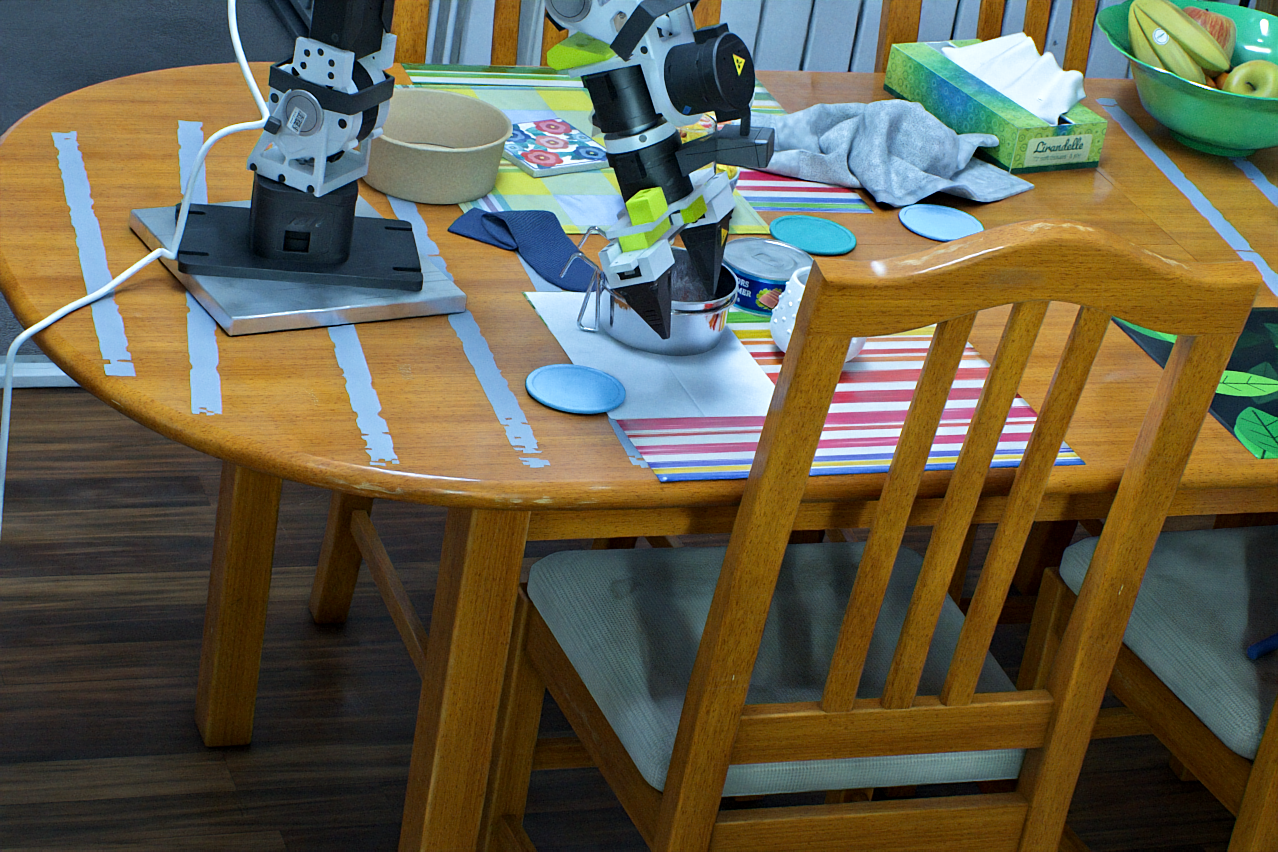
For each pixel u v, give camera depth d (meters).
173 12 5.428
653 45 2.511
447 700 2.678
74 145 2.971
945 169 3.197
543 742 3.110
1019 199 3.223
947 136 3.191
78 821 3.296
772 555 2.560
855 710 2.709
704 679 2.625
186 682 3.565
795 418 2.473
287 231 2.758
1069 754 2.796
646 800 2.775
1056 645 3.234
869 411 2.728
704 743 2.655
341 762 3.472
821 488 2.606
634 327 2.752
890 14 3.592
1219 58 3.378
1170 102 3.380
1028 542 4.023
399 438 2.550
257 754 3.460
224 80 3.174
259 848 3.305
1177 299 2.507
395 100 3.059
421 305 2.750
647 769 2.746
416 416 2.589
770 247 2.914
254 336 2.673
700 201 2.596
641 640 2.874
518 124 3.160
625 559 3.003
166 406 2.537
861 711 2.710
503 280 2.851
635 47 2.513
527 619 3.013
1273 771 2.892
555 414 2.631
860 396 2.752
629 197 2.584
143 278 2.739
